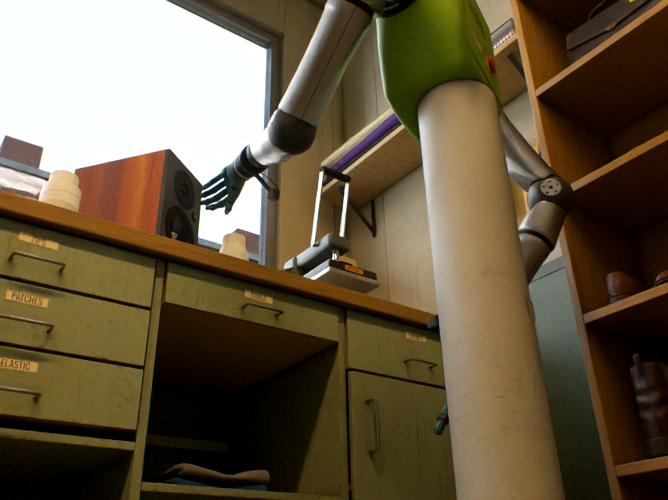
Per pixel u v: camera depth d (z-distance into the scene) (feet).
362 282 6.825
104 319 4.241
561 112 5.518
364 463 4.986
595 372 4.276
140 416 4.161
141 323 4.383
